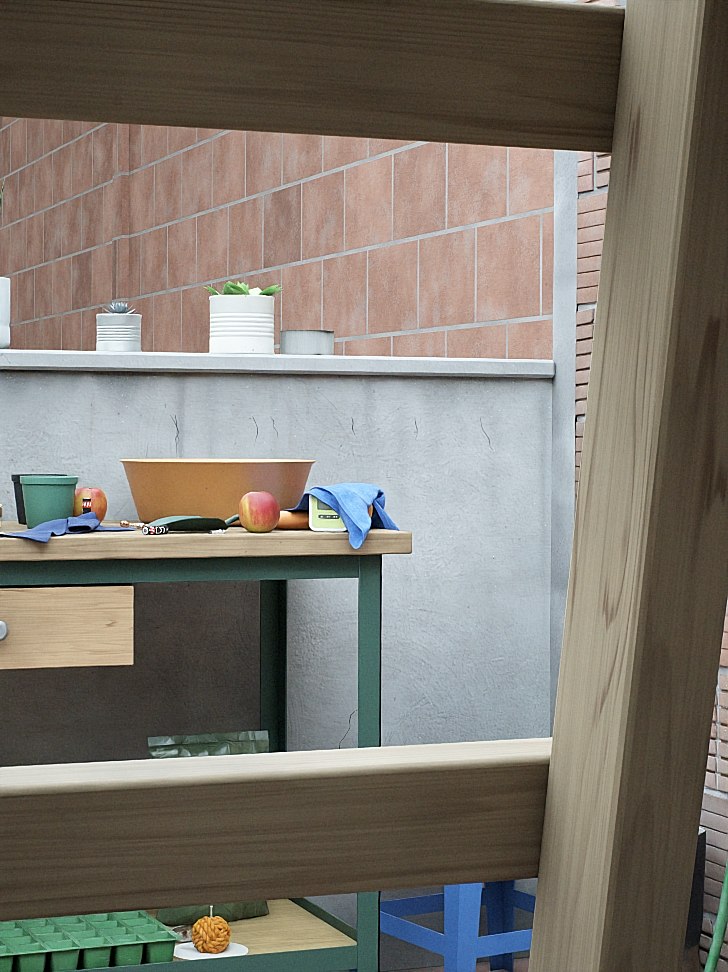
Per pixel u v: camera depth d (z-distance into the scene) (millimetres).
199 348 6354
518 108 776
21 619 3193
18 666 3193
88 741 3807
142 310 6948
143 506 3575
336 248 5266
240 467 3493
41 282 8333
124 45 717
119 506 3817
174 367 3825
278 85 741
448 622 4064
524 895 3961
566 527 4075
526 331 4261
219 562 3319
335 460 3969
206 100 733
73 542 3192
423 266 4752
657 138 758
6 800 773
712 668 798
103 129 7417
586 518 816
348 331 5192
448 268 4622
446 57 761
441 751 849
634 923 816
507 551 4106
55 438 3768
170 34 722
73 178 7832
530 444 4119
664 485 770
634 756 796
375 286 5024
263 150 5789
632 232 777
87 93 717
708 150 741
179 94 729
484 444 4082
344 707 3990
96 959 3285
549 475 4136
